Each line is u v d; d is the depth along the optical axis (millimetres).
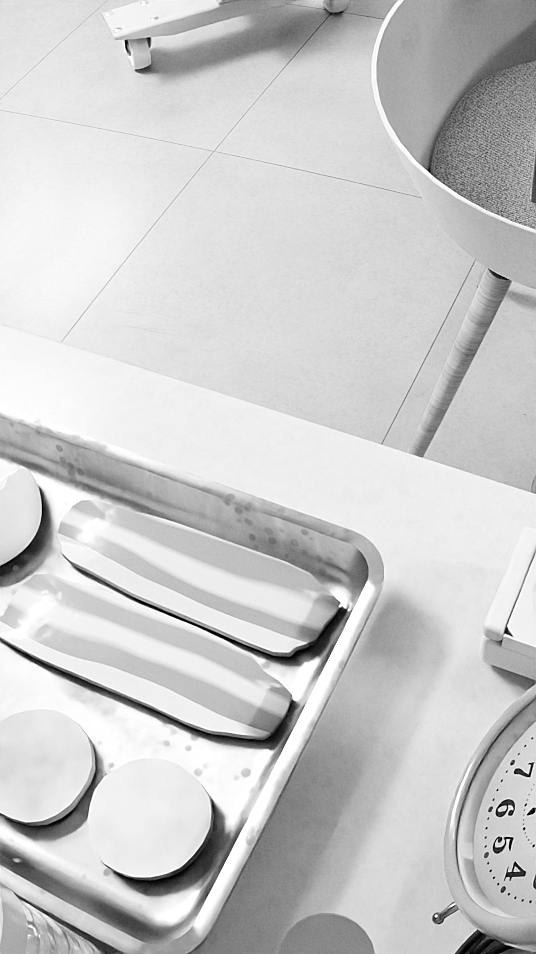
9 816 416
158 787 420
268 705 441
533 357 1639
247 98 2153
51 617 476
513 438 1546
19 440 539
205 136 2081
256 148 2039
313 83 2167
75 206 1981
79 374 581
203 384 1667
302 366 1671
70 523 508
